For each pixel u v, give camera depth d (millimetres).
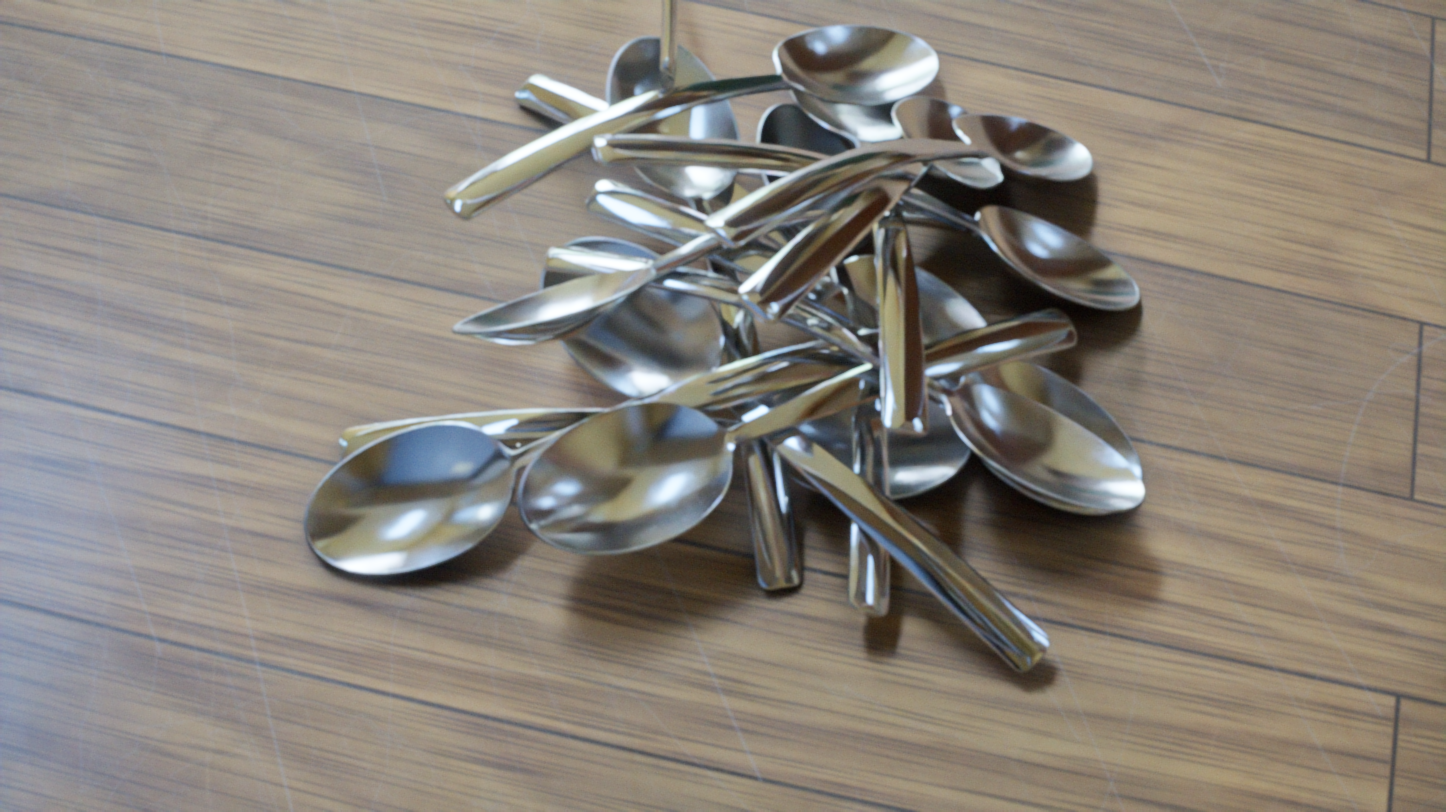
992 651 586
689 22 686
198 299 623
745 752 567
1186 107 684
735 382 585
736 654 580
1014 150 664
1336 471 621
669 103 622
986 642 576
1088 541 604
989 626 575
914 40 680
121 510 588
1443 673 592
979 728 575
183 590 578
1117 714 579
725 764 565
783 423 580
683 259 590
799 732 570
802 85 655
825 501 605
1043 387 617
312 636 574
